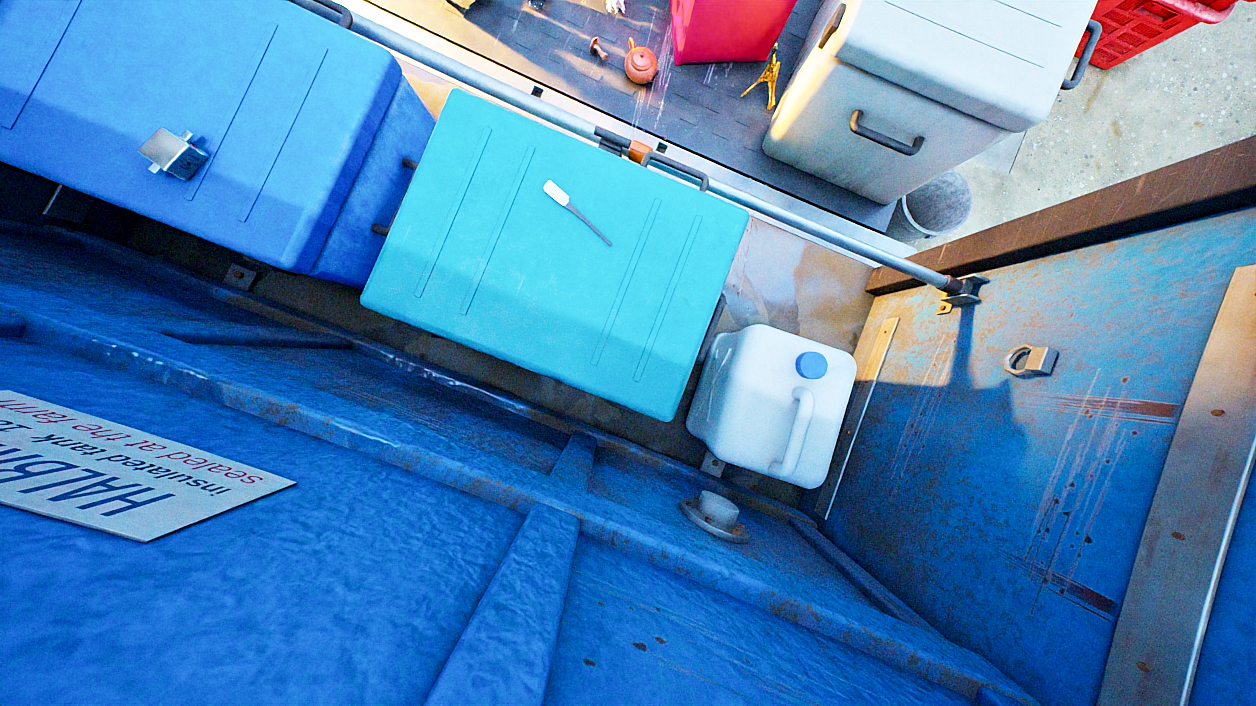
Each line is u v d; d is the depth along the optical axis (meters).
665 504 0.673
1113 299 0.571
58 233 0.833
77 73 0.626
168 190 0.625
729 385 0.769
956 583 0.613
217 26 0.641
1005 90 0.726
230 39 0.641
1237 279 0.470
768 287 1.081
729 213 0.683
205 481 0.297
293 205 0.636
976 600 0.580
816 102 0.867
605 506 0.485
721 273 0.678
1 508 0.230
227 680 0.184
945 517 0.666
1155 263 0.546
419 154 0.817
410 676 0.214
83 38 0.628
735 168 1.090
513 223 0.657
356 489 0.359
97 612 0.194
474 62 1.055
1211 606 0.403
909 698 0.401
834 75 0.792
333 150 0.644
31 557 0.209
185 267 0.986
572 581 0.350
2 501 0.232
